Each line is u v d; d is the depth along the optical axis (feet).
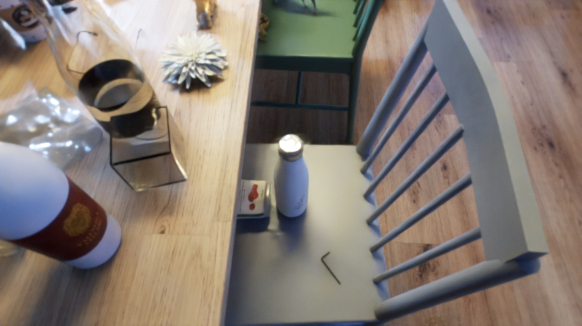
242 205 2.394
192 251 1.482
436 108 1.719
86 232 1.257
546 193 4.220
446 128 4.722
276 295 2.272
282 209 2.415
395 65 5.322
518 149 1.182
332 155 2.798
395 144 4.606
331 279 2.317
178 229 1.532
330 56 3.361
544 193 4.220
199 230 1.528
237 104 1.879
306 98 5.024
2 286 1.422
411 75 2.025
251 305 2.244
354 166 2.744
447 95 1.636
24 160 0.998
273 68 3.595
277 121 4.826
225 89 1.934
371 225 2.500
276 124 4.801
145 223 1.548
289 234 2.476
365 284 2.297
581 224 4.018
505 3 6.013
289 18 3.643
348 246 2.426
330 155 2.798
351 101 3.901
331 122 4.803
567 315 3.542
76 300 1.390
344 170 2.728
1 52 2.111
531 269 1.073
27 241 1.091
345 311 2.217
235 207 1.614
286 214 2.461
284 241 2.451
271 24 3.601
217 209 1.576
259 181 2.495
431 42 1.734
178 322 1.344
